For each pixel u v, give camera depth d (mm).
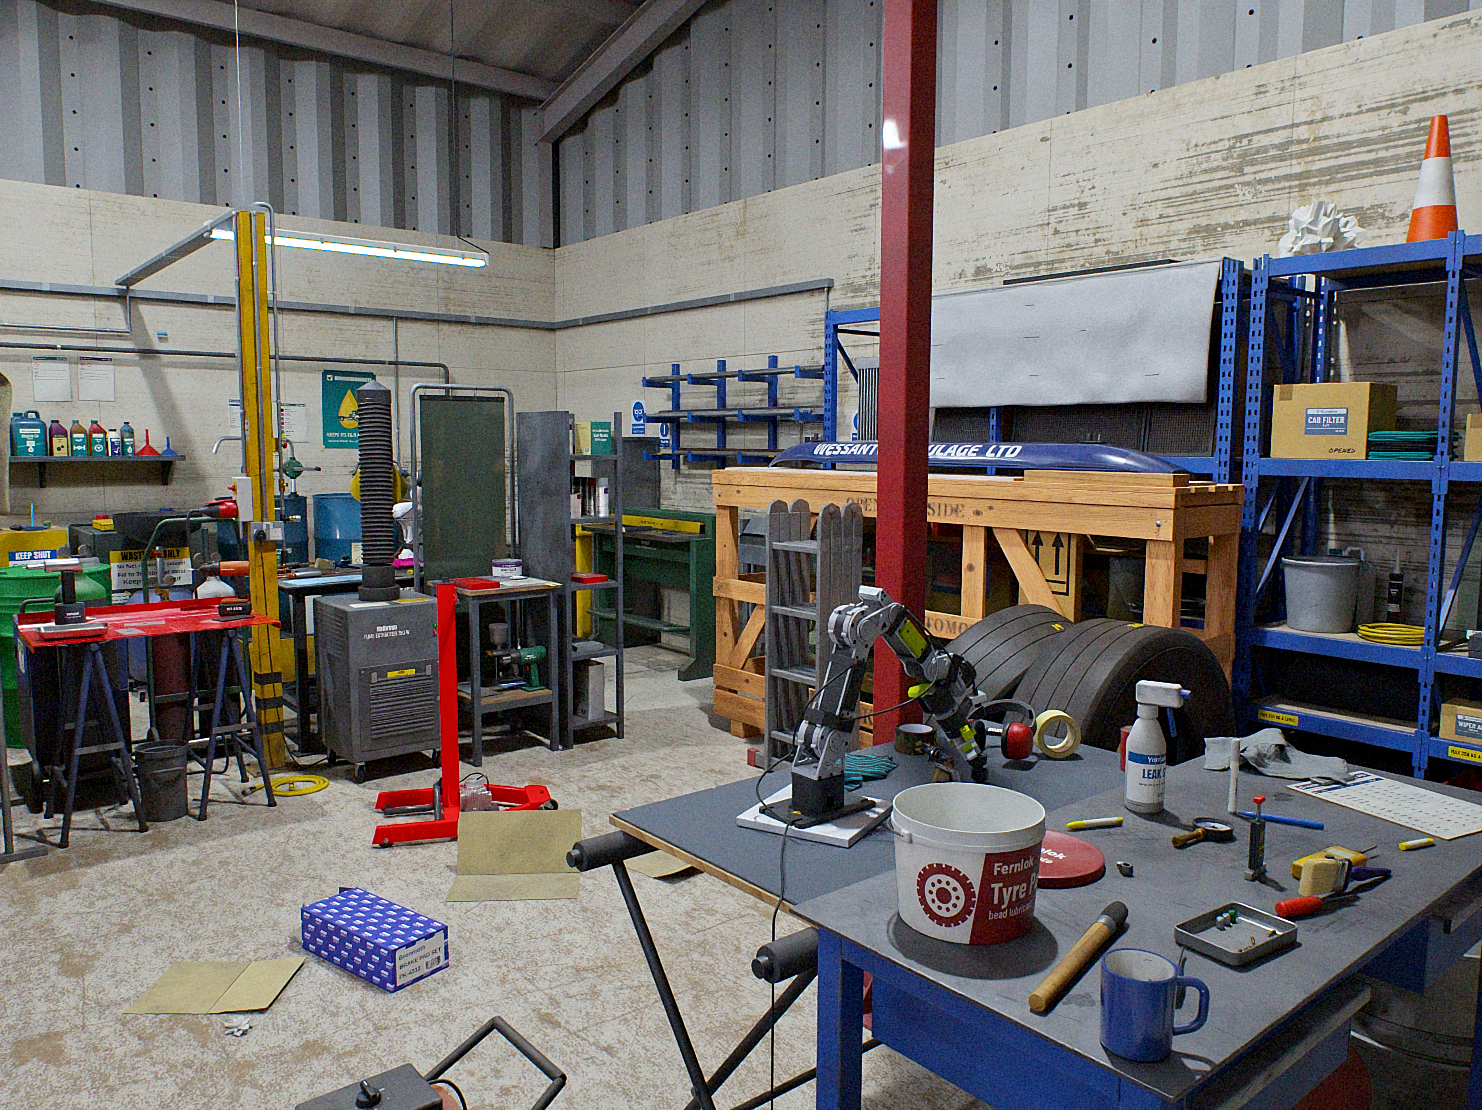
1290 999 1311
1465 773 3967
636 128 8411
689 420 7472
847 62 6627
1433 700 3741
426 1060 2739
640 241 8321
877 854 1975
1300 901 1542
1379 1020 2366
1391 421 4034
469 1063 2727
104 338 7220
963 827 1638
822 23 6844
